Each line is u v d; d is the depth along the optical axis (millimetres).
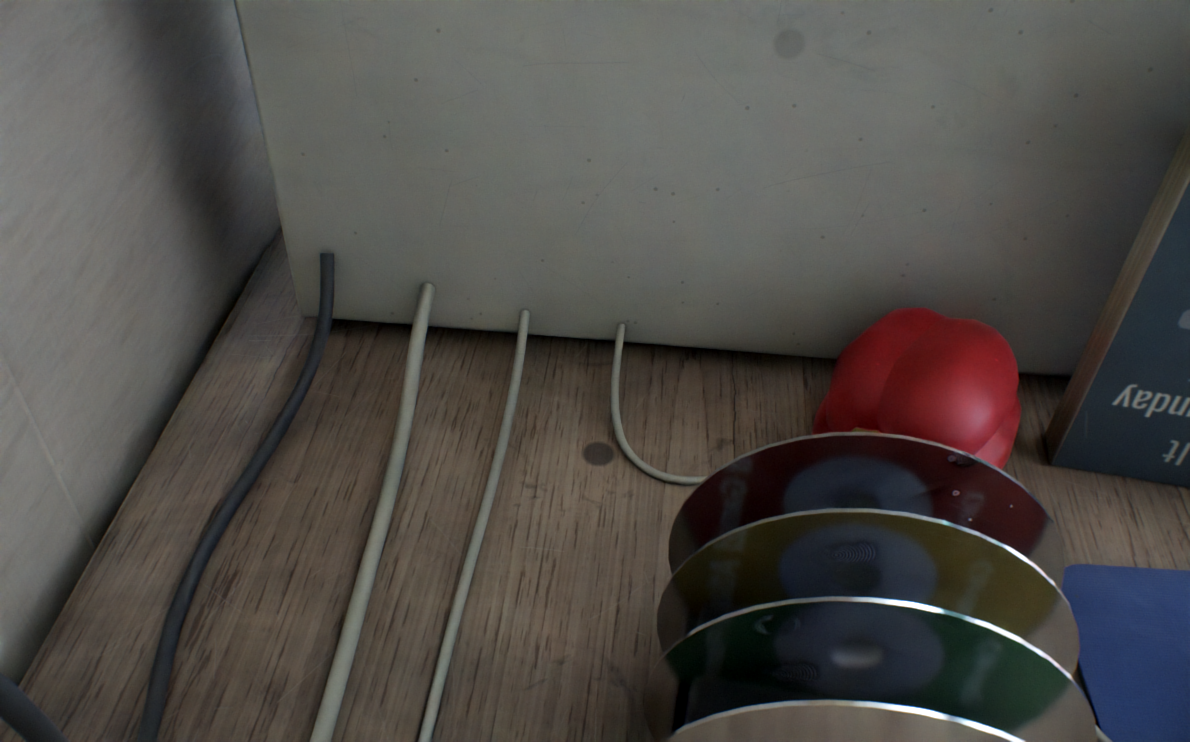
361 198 449
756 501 314
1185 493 443
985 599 282
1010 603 282
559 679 373
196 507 427
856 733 236
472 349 501
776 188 425
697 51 389
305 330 508
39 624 403
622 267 460
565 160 426
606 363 495
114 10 415
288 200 453
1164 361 405
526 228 451
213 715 360
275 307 521
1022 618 285
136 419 464
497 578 404
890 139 405
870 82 390
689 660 279
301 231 464
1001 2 366
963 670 259
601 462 449
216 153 519
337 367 490
